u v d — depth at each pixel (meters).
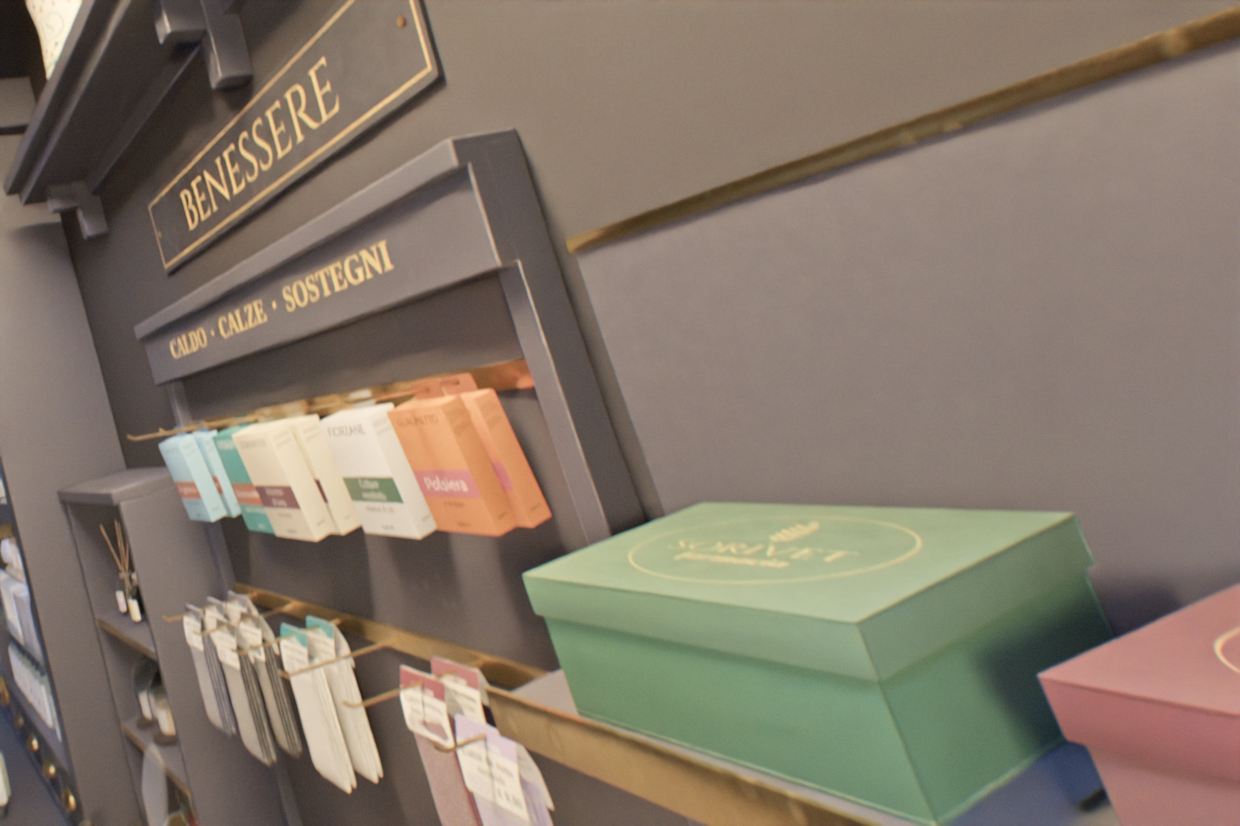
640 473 0.810
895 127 0.566
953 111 0.541
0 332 2.289
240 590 1.698
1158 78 0.474
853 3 0.592
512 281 0.832
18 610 2.824
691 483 0.747
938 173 0.556
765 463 0.687
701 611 0.509
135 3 1.258
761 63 0.646
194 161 1.510
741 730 0.510
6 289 2.316
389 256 0.956
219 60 1.258
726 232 0.673
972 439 0.571
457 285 0.927
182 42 1.283
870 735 0.450
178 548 1.767
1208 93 0.461
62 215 2.400
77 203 2.038
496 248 0.813
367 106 1.037
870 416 0.617
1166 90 0.472
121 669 2.197
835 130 0.614
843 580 0.492
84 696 2.200
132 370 2.122
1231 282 0.468
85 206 2.044
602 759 0.574
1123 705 0.379
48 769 2.594
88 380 2.353
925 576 0.475
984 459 0.568
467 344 0.946
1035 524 0.516
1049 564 0.504
